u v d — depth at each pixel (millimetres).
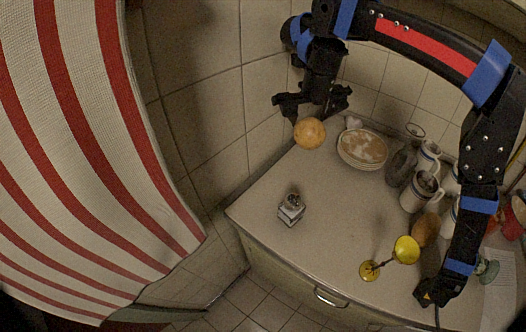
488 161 90
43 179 57
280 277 552
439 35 116
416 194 337
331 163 527
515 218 163
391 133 622
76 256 78
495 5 118
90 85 78
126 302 127
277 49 371
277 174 495
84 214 84
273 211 403
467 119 135
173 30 190
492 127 84
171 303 388
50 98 56
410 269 247
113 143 105
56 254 59
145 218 146
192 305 524
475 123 104
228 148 368
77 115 75
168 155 255
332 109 375
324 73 278
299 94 342
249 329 614
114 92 94
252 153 449
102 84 85
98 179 95
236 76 311
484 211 97
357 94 663
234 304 743
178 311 419
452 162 476
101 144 95
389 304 197
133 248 133
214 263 522
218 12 229
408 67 491
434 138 515
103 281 101
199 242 238
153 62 187
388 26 160
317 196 435
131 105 107
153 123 217
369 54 563
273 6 308
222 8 230
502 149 76
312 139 369
